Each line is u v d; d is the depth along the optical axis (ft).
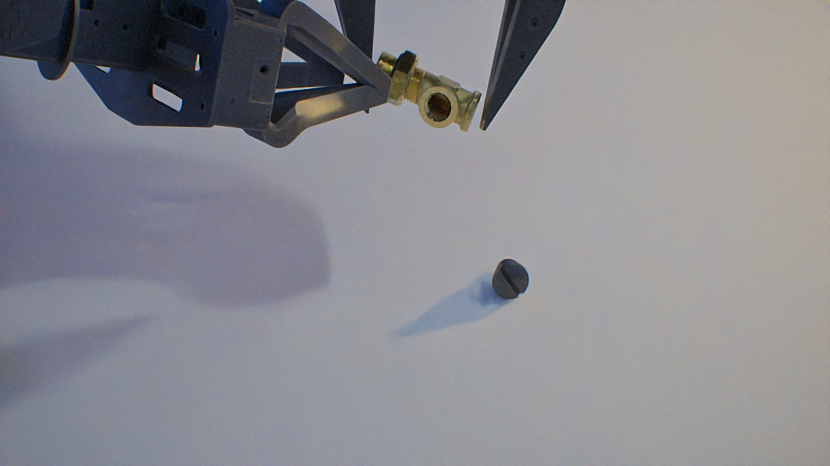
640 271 2.260
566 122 2.460
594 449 2.024
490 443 2.005
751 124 2.530
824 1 2.808
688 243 2.315
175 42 1.686
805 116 2.568
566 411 2.060
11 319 2.020
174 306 2.079
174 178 2.242
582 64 2.567
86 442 1.908
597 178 2.382
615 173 2.396
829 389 2.158
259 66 1.733
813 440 2.090
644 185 2.388
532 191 2.340
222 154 2.291
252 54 1.609
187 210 2.203
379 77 1.925
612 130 2.464
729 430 2.080
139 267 2.116
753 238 2.345
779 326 2.227
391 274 2.180
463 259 2.221
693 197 2.387
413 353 2.088
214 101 1.596
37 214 2.153
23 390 1.946
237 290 2.116
